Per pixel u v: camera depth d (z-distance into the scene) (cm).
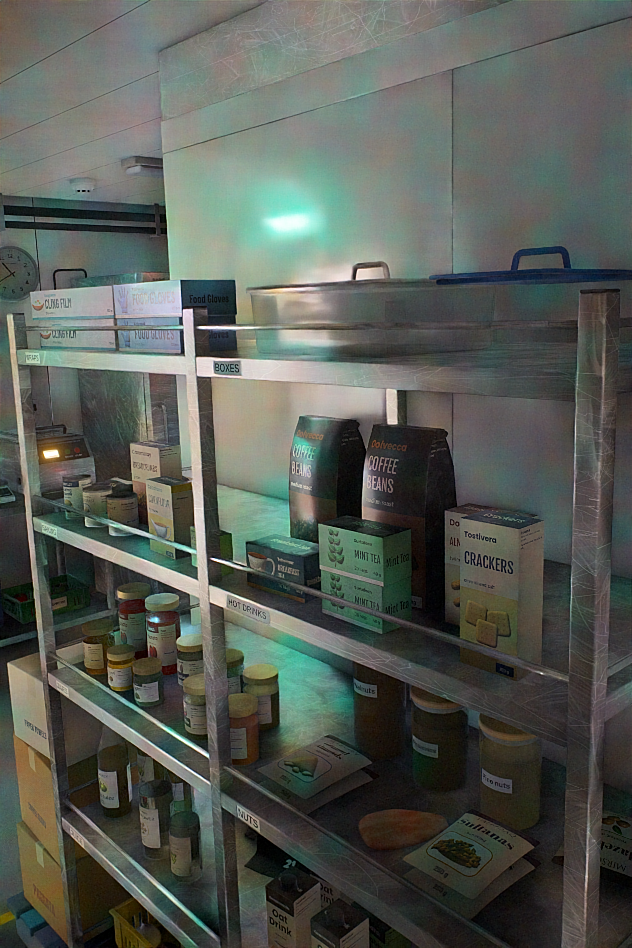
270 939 152.6
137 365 147.4
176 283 142.1
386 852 129.5
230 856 150.8
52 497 429.5
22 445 189.9
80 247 491.7
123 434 466.4
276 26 181.4
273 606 129.2
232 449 215.9
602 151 130.6
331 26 169.6
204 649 144.2
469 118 147.9
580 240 135.6
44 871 231.9
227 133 198.7
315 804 139.3
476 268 151.4
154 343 149.5
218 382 216.2
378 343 159.2
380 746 154.6
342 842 124.6
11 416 476.1
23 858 242.8
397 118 159.9
